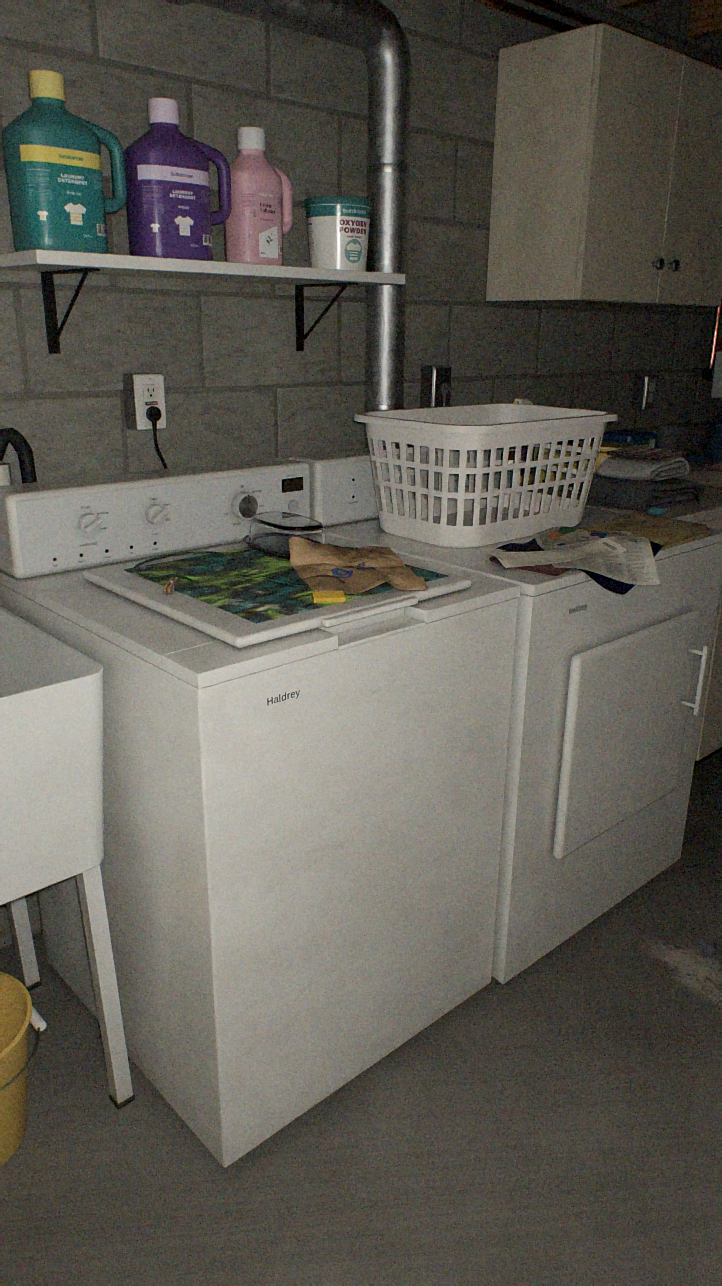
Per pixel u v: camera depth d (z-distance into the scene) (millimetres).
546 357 2815
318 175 2091
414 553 1854
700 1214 1455
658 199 2464
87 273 1615
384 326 2223
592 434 2031
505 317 2643
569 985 1961
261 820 1346
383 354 2245
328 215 1946
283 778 1355
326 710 1380
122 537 1732
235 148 1934
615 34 2178
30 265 1538
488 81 2368
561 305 2803
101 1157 1542
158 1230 1419
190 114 1849
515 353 2714
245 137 1824
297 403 2215
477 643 1593
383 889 1591
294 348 2167
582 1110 1647
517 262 2458
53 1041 1791
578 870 2024
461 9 2249
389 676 1458
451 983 1822
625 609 1871
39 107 1515
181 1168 1524
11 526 1588
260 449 2176
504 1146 1572
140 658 1316
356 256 1991
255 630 1309
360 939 1583
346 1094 1675
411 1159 1545
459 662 1572
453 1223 1436
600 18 2593
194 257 1761
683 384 3402
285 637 1342
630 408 3205
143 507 1746
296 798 1385
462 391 2600
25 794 1323
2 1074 1452
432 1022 1811
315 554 1667
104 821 1554
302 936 1476
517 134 2373
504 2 2263
